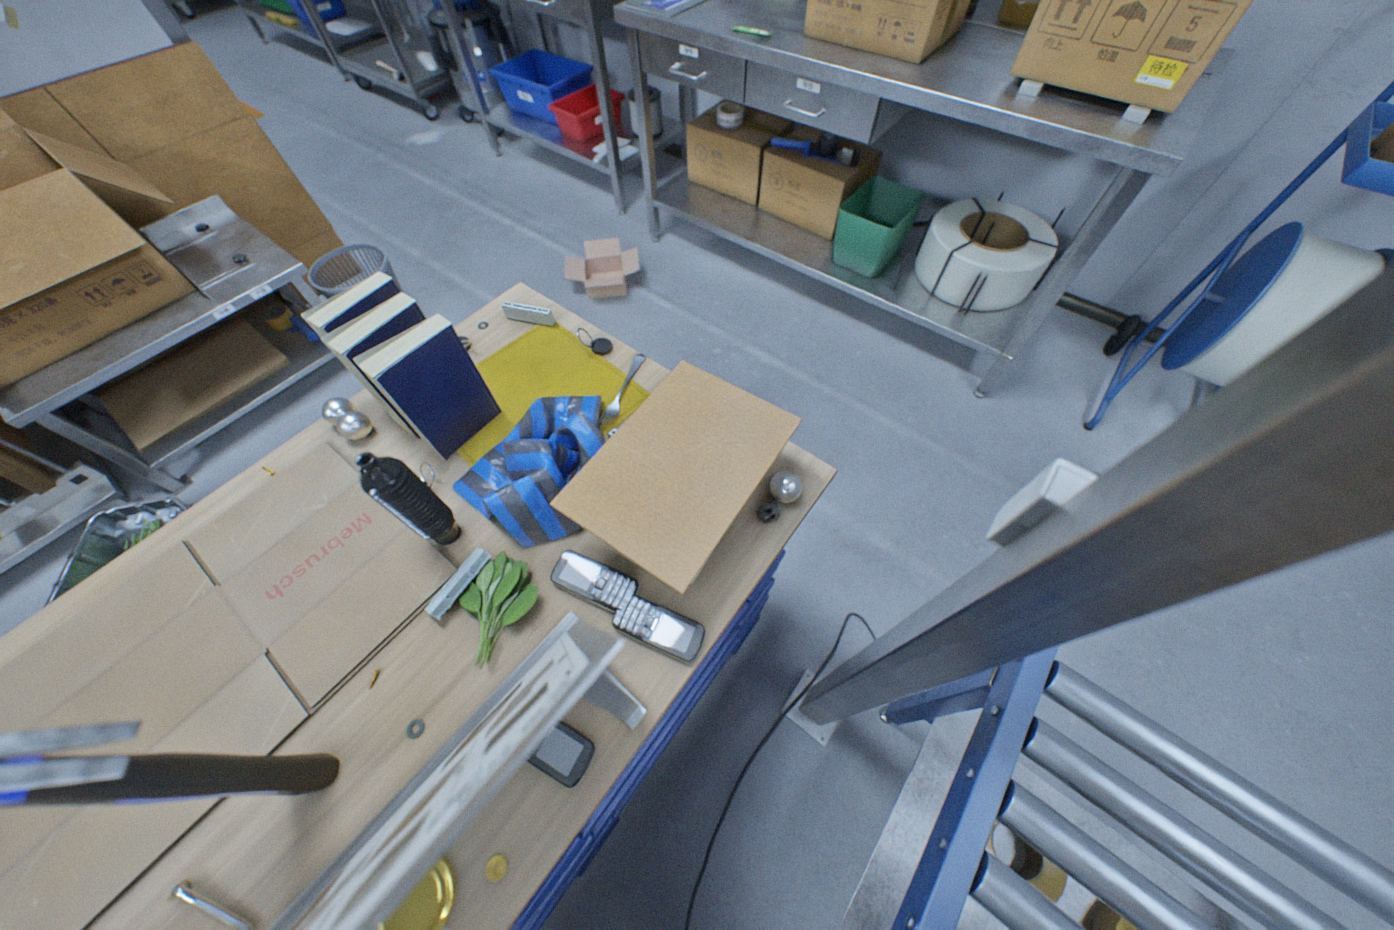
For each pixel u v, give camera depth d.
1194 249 1.562
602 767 0.498
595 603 0.579
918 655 0.528
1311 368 0.183
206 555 0.623
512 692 0.489
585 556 0.602
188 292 1.376
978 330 1.549
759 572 0.605
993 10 1.410
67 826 0.474
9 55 1.256
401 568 0.609
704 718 1.153
